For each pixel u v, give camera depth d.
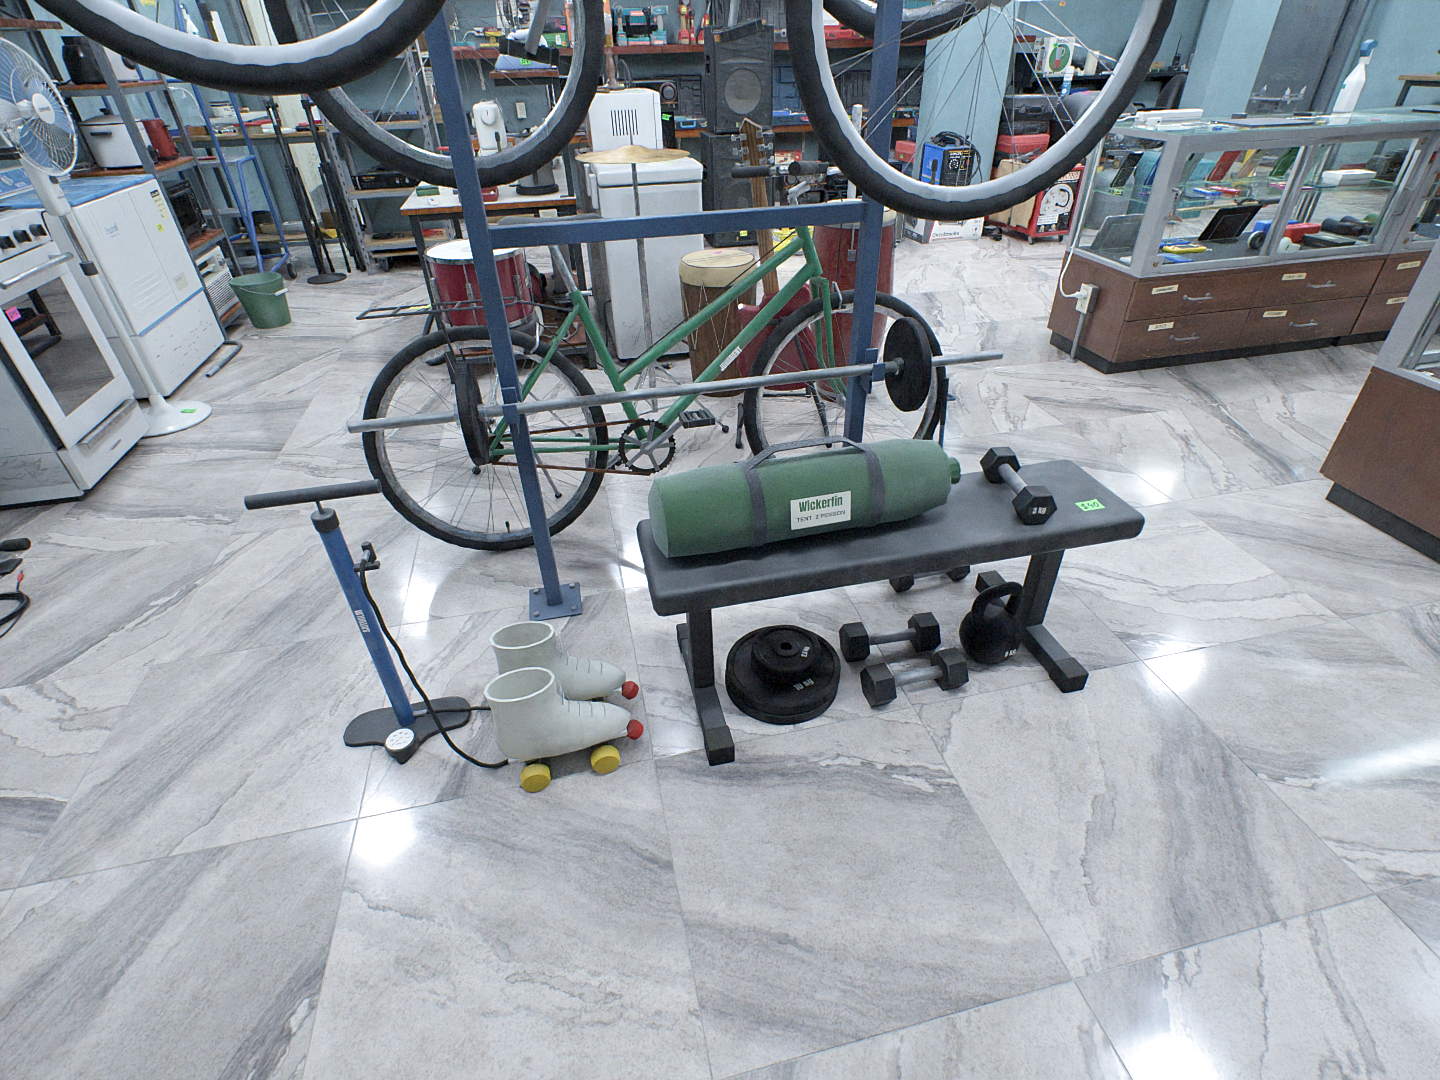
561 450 2.039
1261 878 1.292
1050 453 2.617
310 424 2.967
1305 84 7.323
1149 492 2.380
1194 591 1.956
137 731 1.634
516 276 2.328
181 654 1.842
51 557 2.215
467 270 2.252
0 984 1.193
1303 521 2.220
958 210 1.268
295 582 2.082
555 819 1.424
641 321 3.309
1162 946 1.200
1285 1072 1.051
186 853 1.382
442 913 1.274
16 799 1.491
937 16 1.672
